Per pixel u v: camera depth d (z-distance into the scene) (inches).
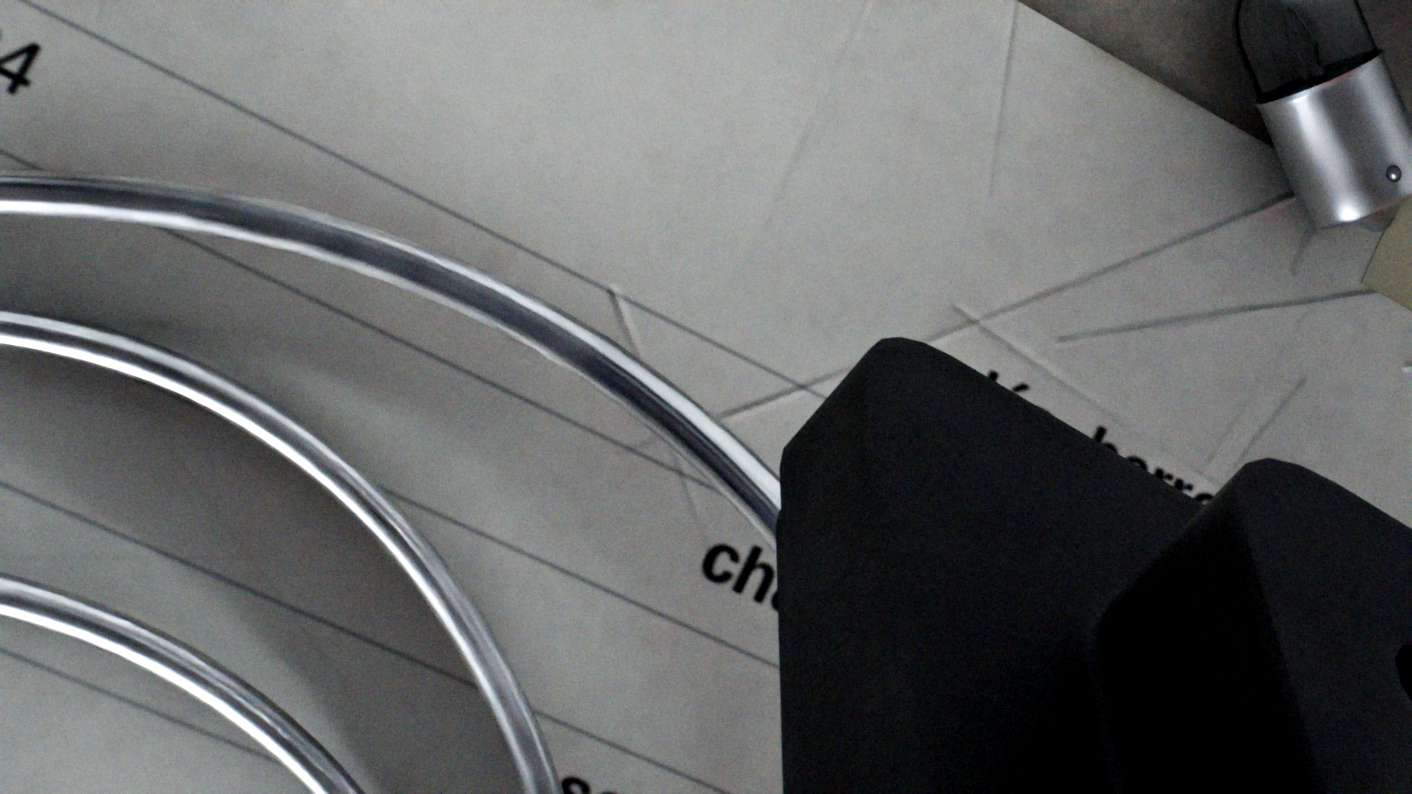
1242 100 10.65
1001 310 10.20
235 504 9.06
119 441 8.91
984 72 10.18
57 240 8.84
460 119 9.38
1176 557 2.79
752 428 9.80
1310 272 10.75
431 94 9.34
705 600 9.72
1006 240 10.21
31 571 8.80
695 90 9.72
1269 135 10.69
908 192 10.05
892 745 2.42
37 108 8.81
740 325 9.78
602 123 9.58
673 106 9.69
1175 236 10.50
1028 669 2.70
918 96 10.07
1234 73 10.63
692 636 9.70
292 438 8.94
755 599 9.80
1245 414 10.62
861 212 9.98
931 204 10.09
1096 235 10.37
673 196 9.68
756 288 9.81
